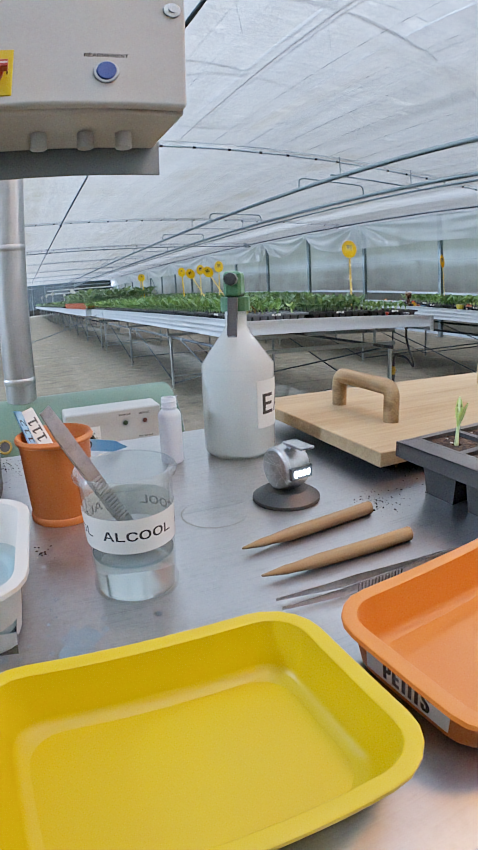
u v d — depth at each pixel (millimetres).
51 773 188
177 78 497
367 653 250
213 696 246
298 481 494
